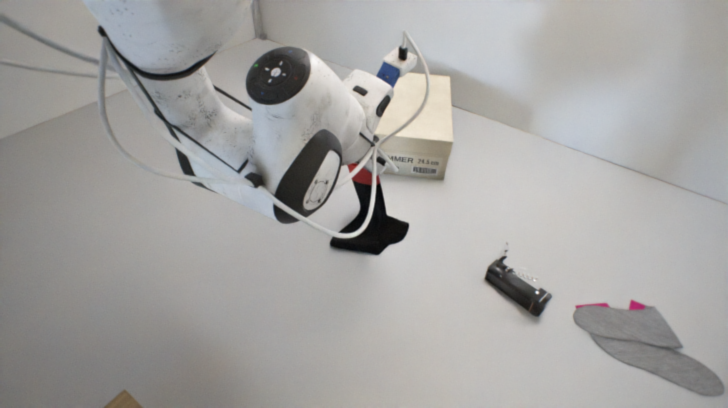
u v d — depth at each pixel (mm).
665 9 750
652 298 683
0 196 794
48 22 909
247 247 727
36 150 904
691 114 817
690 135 839
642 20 778
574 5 829
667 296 688
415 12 1037
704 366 597
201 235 743
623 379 579
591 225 805
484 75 1025
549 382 572
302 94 378
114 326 605
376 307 648
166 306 634
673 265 738
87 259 693
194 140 407
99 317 615
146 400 532
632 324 639
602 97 895
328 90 405
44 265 680
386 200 833
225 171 427
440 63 1077
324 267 702
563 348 610
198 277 676
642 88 841
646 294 689
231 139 430
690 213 843
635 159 928
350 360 583
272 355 583
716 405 558
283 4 1278
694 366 596
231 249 722
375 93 517
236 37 1344
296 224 773
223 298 648
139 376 554
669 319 655
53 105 986
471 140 1006
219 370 564
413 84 985
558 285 695
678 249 768
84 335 593
